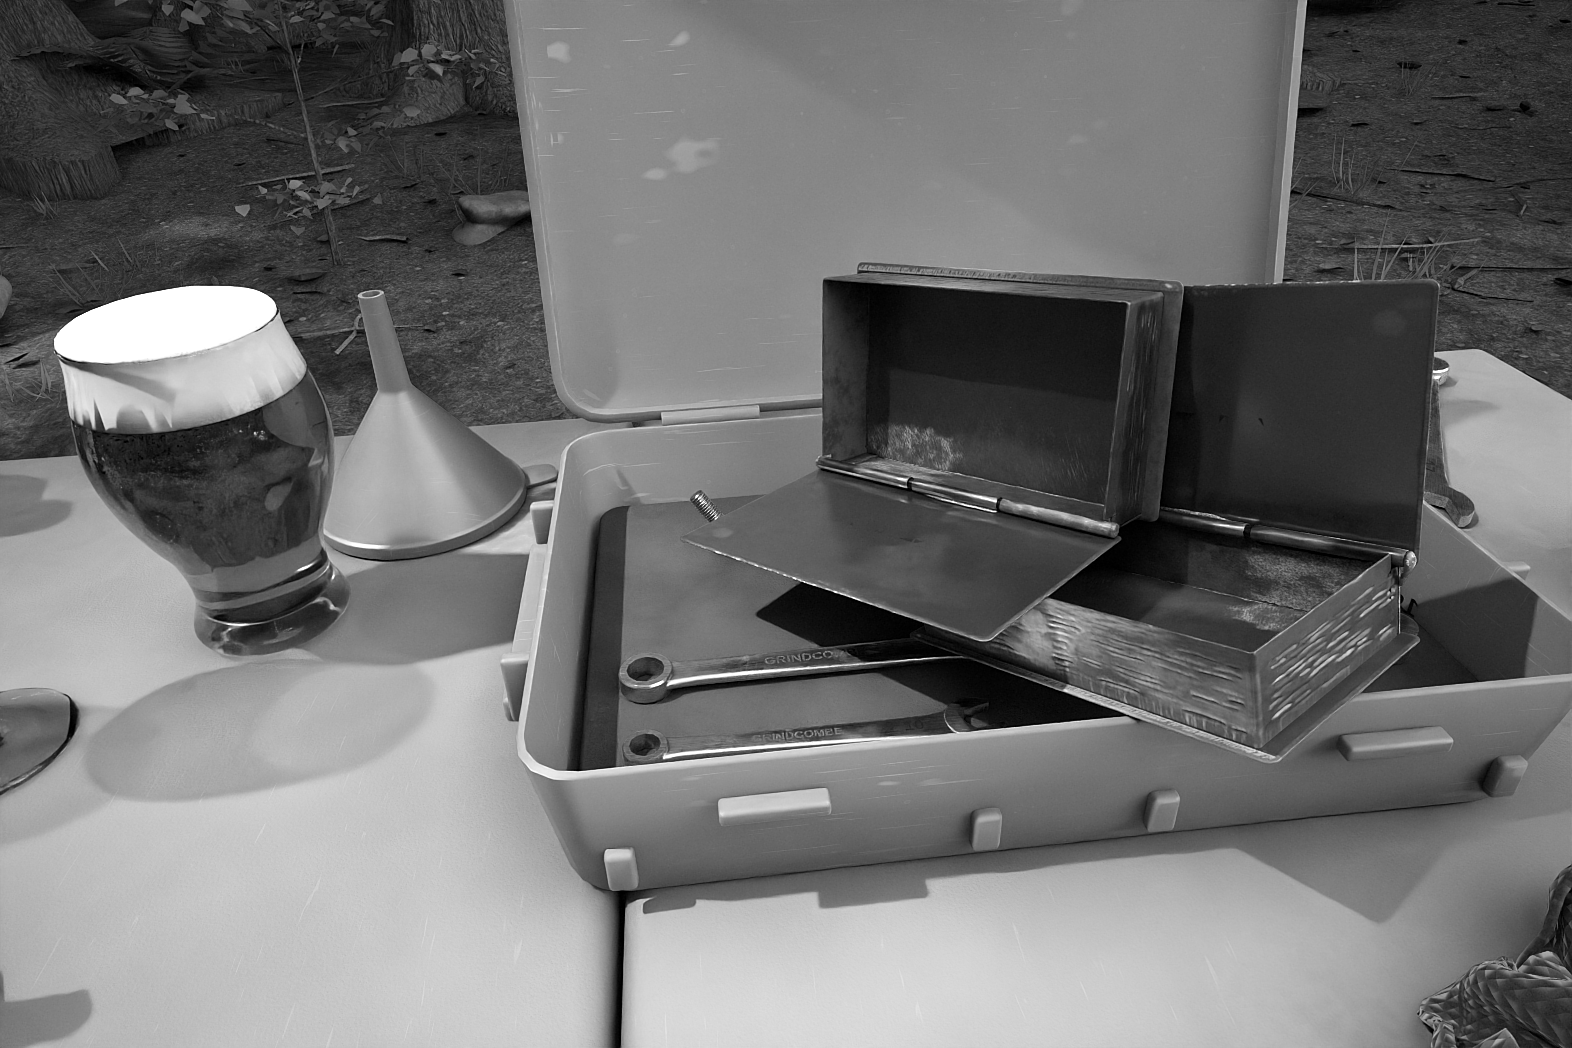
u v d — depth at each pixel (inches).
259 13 102.98
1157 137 20.69
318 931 14.11
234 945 13.97
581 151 19.73
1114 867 14.56
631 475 21.07
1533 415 25.58
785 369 21.30
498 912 14.26
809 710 15.73
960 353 17.60
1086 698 13.75
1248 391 14.61
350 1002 13.20
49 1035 13.00
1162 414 15.42
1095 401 16.11
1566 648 14.70
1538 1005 11.46
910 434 18.75
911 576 14.74
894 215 20.63
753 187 20.22
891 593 14.34
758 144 20.00
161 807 16.11
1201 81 20.46
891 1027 12.67
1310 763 14.22
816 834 14.00
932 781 13.55
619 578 18.85
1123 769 13.85
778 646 17.05
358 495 21.79
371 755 16.90
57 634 19.96
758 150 20.03
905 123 20.15
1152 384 15.29
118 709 18.08
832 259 20.75
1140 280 15.16
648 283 20.55
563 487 18.88
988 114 20.25
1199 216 21.22
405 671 18.67
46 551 22.49
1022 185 20.70
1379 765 14.43
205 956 13.85
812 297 20.93
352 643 19.41
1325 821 15.15
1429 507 17.30
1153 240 21.27
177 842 15.51
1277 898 14.06
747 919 14.02
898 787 13.55
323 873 14.93
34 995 13.47
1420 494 13.13
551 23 19.07
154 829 15.74
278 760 16.88
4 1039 12.98
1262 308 14.19
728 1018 12.83
